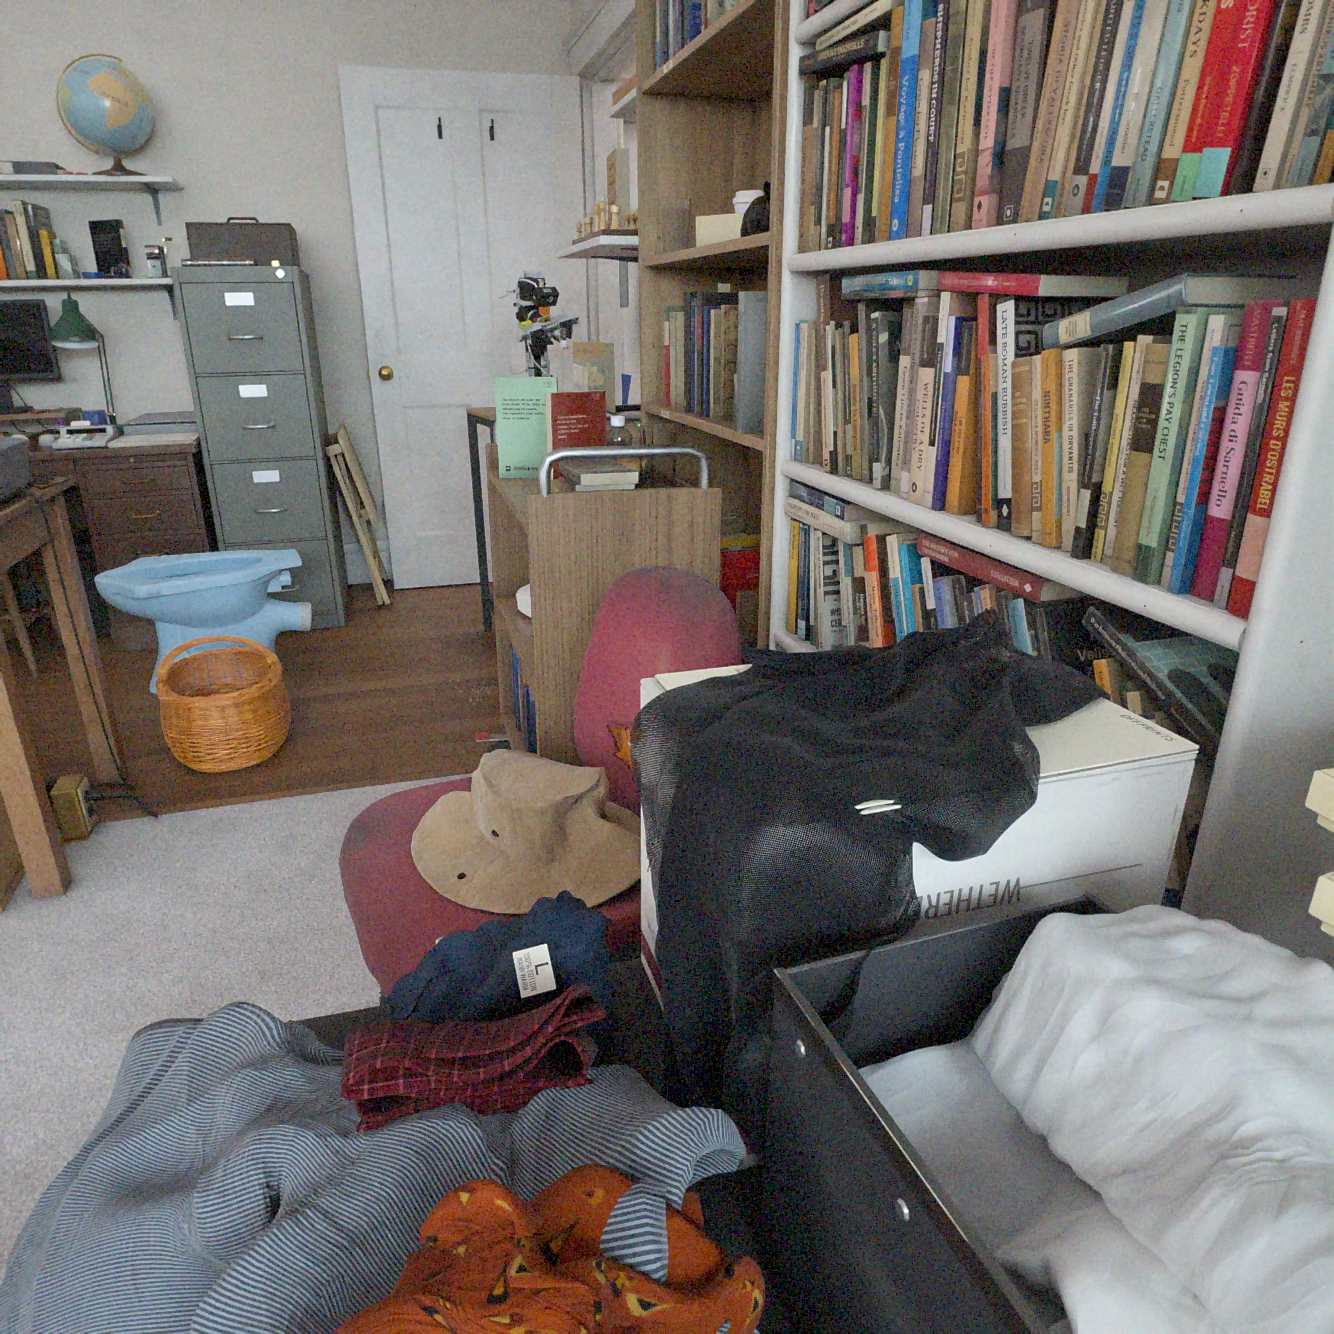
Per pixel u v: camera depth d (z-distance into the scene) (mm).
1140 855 567
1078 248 906
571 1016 491
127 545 3293
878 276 1147
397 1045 474
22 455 1940
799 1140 435
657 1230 363
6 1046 1539
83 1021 1597
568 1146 447
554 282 3873
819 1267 430
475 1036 506
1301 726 716
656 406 2124
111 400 3610
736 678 642
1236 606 705
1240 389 690
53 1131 1376
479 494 3404
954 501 1061
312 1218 409
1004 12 868
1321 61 595
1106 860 560
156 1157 503
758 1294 377
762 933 477
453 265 3752
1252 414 677
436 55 3644
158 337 3703
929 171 1022
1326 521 649
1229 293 738
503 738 2354
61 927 1847
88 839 2163
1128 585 798
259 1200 437
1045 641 950
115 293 3607
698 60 1723
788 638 1537
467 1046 485
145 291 3635
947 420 1048
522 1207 360
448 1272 342
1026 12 851
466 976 612
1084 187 810
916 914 494
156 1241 448
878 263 1130
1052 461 891
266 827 2215
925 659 619
